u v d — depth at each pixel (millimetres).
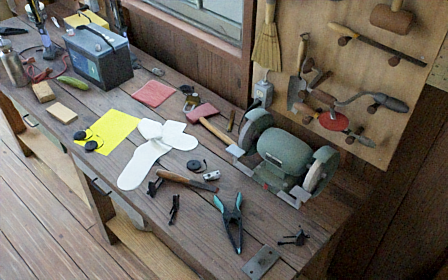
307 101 1417
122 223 2097
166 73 1925
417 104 1237
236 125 1652
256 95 1522
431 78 1160
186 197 1377
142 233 2053
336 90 1300
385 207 1564
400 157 1388
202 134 1611
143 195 1382
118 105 1744
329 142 1595
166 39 2029
